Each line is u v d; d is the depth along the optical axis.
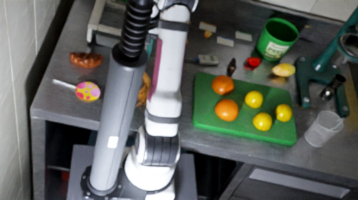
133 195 0.875
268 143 1.281
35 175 1.454
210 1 1.549
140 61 0.582
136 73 0.585
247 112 1.316
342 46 1.302
